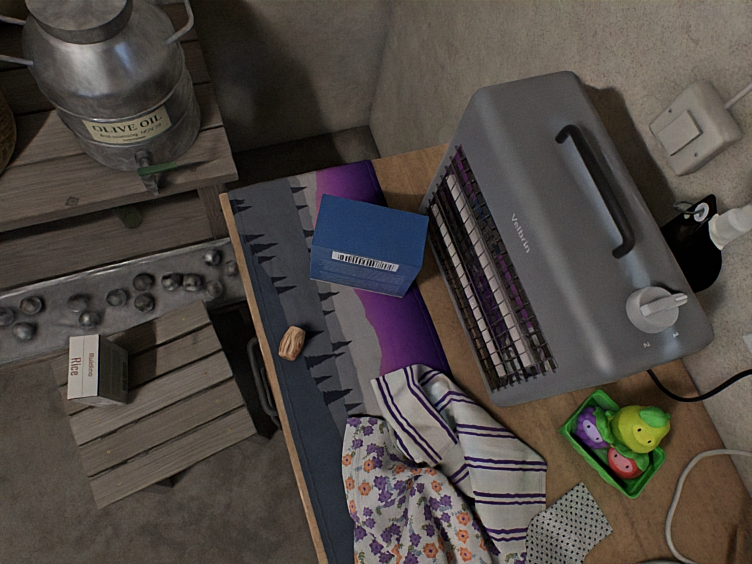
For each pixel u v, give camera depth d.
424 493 0.586
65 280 1.213
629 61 0.664
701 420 0.687
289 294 0.670
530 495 0.620
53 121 0.995
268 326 0.654
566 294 0.426
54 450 1.362
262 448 1.429
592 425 0.610
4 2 1.010
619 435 0.591
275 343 0.648
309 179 0.727
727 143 0.546
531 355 0.506
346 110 1.704
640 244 0.443
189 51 1.088
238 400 1.032
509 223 0.479
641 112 0.668
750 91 0.529
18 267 1.219
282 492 1.399
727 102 0.548
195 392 1.028
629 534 0.627
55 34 0.726
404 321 0.679
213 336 1.067
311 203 0.718
